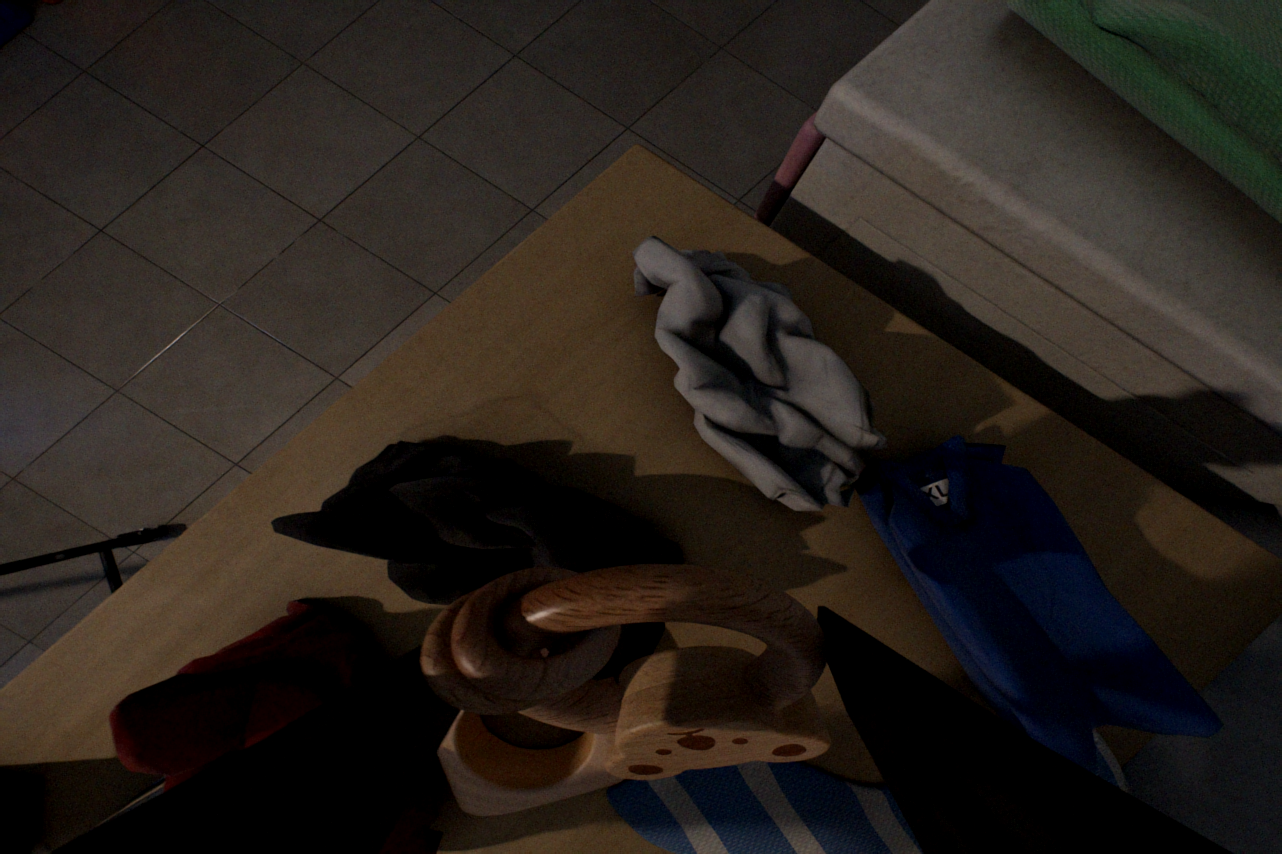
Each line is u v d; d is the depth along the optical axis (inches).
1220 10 6.68
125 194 41.09
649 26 42.82
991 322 10.31
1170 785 8.44
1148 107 6.67
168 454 40.94
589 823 8.39
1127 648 7.06
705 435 7.49
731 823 8.30
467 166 42.11
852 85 7.12
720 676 3.42
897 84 7.13
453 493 6.77
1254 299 7.28
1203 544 8.83
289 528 5.88
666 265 6.13
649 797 8.23
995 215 7.57
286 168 41.58
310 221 41.60
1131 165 7.24
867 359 8.66
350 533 6.01
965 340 11.58
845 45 43.40
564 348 8.48
